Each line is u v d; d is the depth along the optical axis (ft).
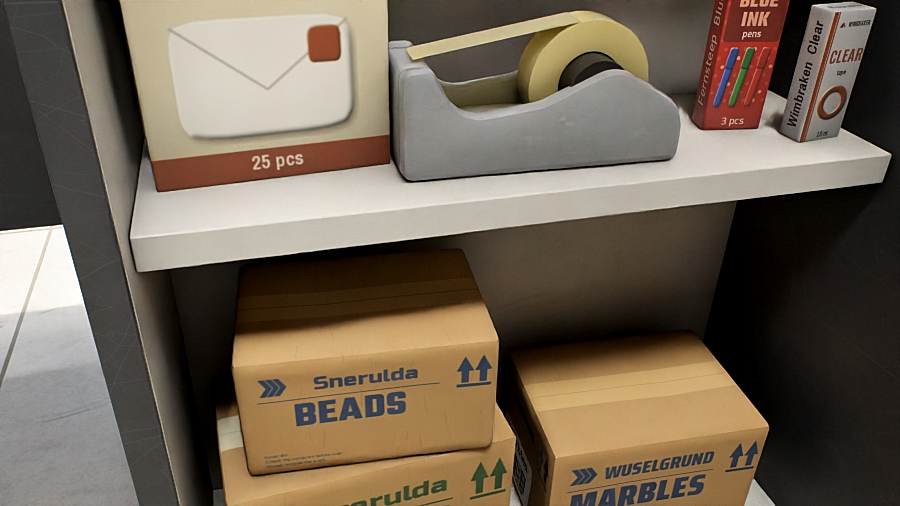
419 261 1.536
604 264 1.836
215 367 1.669
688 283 1.948
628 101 1.249
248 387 1.266
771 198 1.731
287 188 1.203
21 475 2.366
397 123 1.215
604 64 1.226
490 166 1.246
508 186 1.230
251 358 1.258
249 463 1.356
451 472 1.473
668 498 1.678
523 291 1.807
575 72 1.232
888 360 1.461
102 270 1.000
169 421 1.244
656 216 1.806
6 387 2.709
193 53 1.093
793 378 1.734
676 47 1.591
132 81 1.319
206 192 1.183
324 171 1.256
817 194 1.590
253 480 1.372
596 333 1.945
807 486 1.733
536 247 1.752
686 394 1.708
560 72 1.262
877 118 1.417
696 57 1.617
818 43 1.340
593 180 1.258
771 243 1.750
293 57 1.146
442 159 1.218
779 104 1.606
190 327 1.600
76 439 2.502
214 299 1.583
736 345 1.929
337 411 1.335
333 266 1.512
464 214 1.193
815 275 1.625
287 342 1.299
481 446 1.450
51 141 0.900
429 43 1.437
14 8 0.820
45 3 0.826
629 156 1.304
